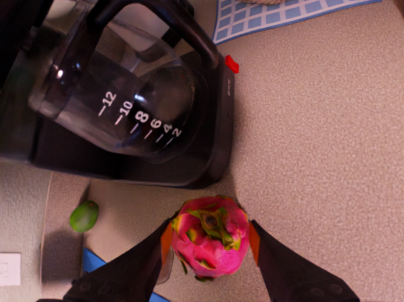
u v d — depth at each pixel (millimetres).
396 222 114
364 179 139
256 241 111
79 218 342
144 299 75
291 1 221
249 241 131
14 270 281
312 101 183
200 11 345
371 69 149
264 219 186
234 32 271
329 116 169
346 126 158
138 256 84
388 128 133
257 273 175
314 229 155
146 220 290
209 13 325
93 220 361
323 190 159
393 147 128
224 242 106
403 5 695
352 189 144
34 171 349
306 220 162
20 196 320
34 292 308
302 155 178
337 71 171
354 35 163
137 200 314
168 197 273
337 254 137
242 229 126
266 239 101
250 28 254
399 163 122
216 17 307
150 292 83
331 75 175
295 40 208
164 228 122
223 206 133
